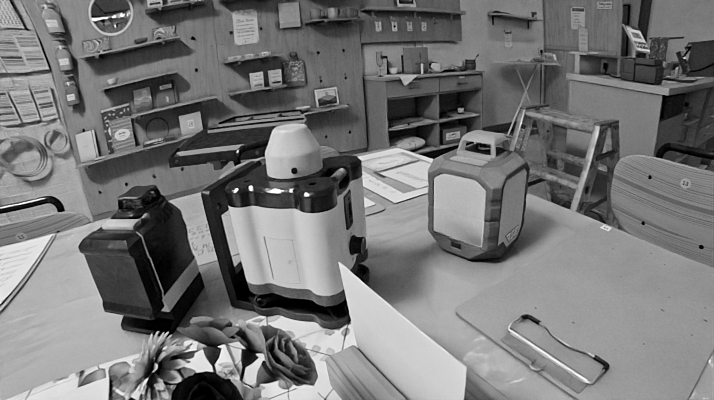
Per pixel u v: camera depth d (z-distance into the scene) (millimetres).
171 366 171
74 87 1918
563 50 4144
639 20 3674
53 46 1832
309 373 210
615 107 1577
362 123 3288
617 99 1553
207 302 436
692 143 2020
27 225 672
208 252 553
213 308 425
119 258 323
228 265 401
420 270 482
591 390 261
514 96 4326
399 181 781
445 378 192
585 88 1705
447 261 496
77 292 444
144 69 2213
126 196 370
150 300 341
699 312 320
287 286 380
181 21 2238
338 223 350
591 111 1714
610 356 292
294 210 342
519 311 381
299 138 355
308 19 2729
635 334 310
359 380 271
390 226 604
